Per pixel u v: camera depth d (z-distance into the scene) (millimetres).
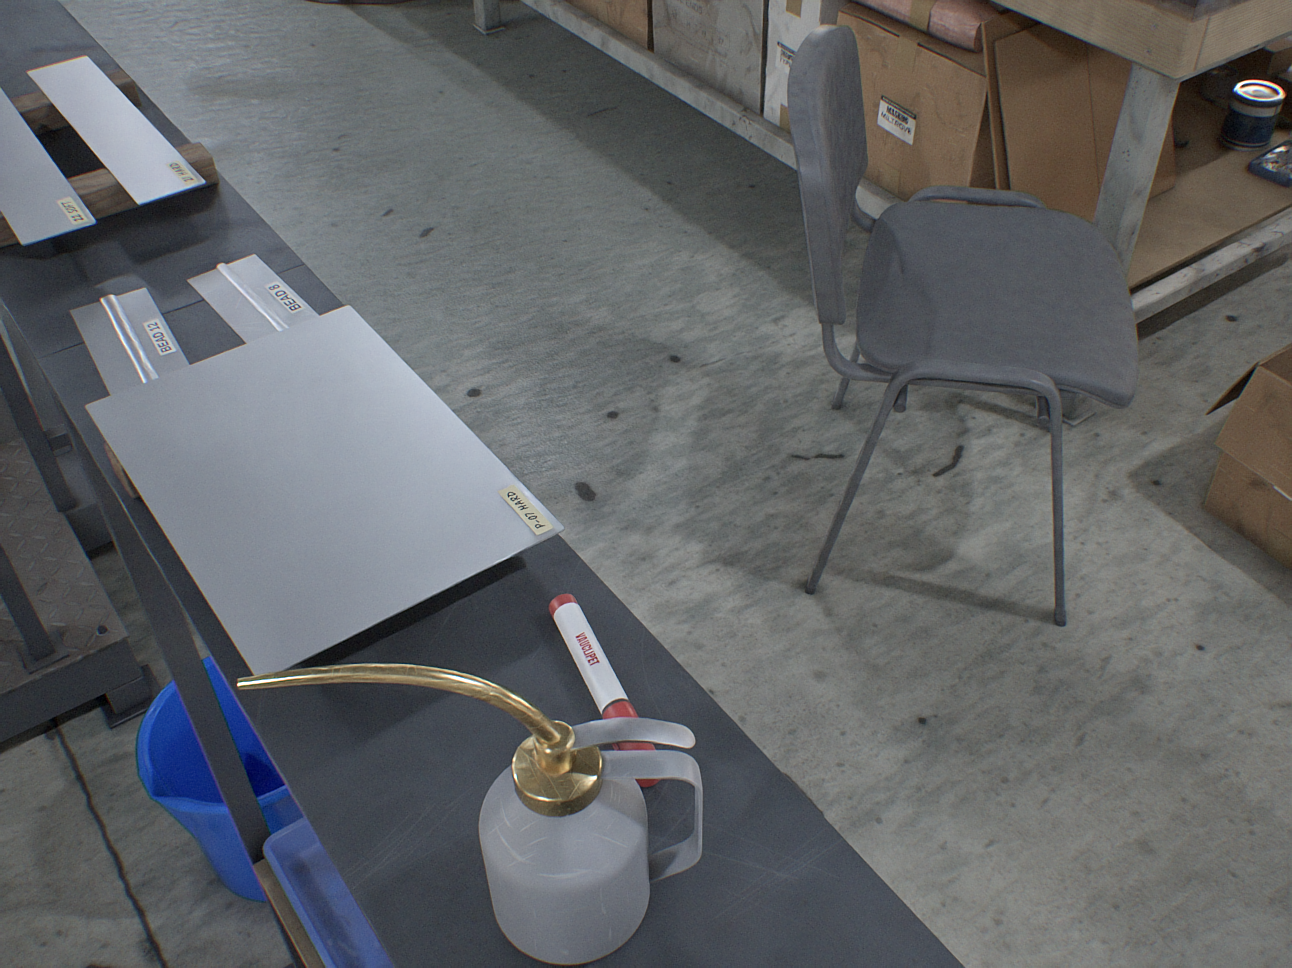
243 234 1103
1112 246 2163
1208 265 2545
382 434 859
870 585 2212
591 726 556
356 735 714
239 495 817
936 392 2597
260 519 801
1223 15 1987
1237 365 2645
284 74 3726
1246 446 2156
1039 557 2254
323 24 3982
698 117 3487
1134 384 1902
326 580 761
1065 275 2070
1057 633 2125
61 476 2114
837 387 2614
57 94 1241
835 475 2419
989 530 2305
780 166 3283
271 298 1029
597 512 2357
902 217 2181
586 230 3072
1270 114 2794
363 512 804
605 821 572
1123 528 2303
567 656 753
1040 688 2042
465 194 3206
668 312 2818
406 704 729
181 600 791
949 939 1734
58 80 1264
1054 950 1720
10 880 1823
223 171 3313
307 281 1048
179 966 1724
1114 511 2335
